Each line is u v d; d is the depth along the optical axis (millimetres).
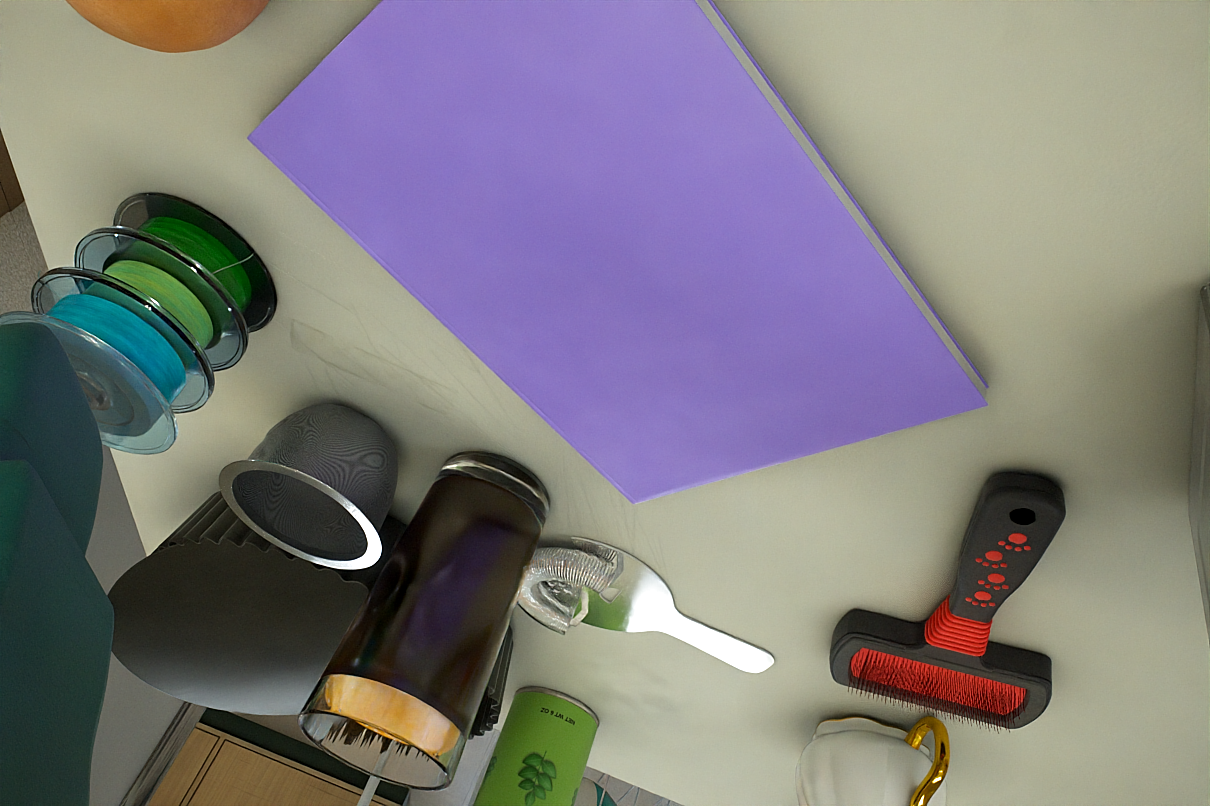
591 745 644
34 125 380
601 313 342
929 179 274
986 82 249
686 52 257
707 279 315
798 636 488
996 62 244
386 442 448
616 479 416
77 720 95
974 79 249
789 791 642
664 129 277
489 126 296
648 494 417
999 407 330
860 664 463
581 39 264
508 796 591
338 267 386
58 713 90
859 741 504
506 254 335
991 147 261
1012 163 263
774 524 422
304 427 427
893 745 502
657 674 572
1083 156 255
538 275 338
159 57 332
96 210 408
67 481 109
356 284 390
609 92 274
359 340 418
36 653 87
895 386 324
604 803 1957
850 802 490
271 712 658
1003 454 346
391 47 286
